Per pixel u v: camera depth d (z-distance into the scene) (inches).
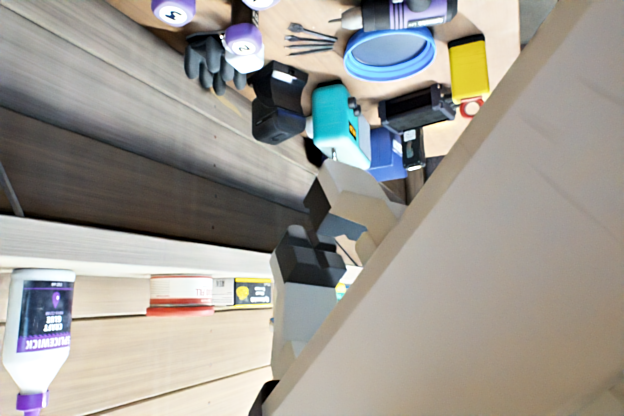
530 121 2.15
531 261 2.02
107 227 27.03
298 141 52.21
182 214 33.00
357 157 42.36
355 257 65.82
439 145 56.88
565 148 1.97
